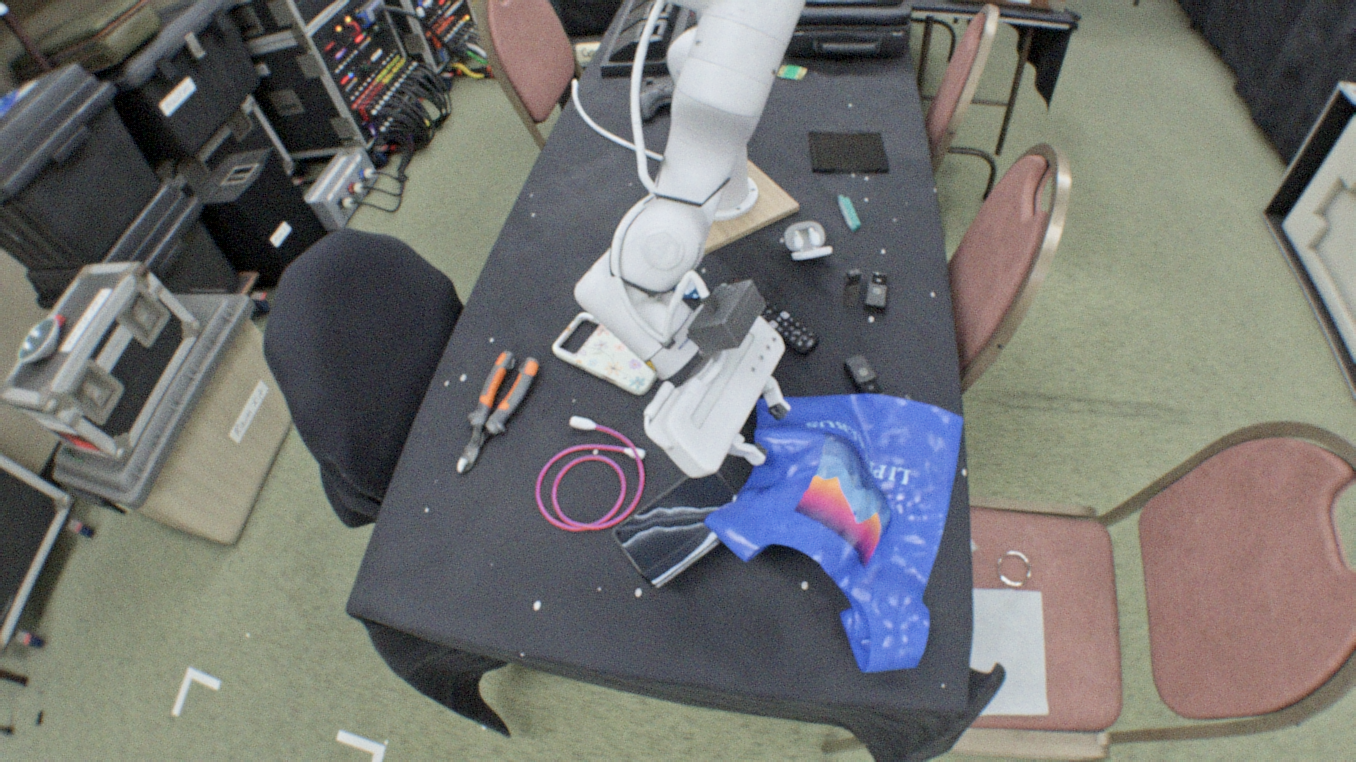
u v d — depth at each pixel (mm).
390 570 759
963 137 2288
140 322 1287
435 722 1312
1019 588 907
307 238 2217
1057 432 1546
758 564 723
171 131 1714
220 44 1824
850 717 852
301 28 1982
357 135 2411
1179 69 2516
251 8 1911
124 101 1590
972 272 1020
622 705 1306
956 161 2207
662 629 690
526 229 1106
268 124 2318
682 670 659
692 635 682
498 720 1126
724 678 649
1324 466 547
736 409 662
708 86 530
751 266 992
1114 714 775
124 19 1403
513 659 748
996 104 1757
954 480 748
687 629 687
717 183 661
